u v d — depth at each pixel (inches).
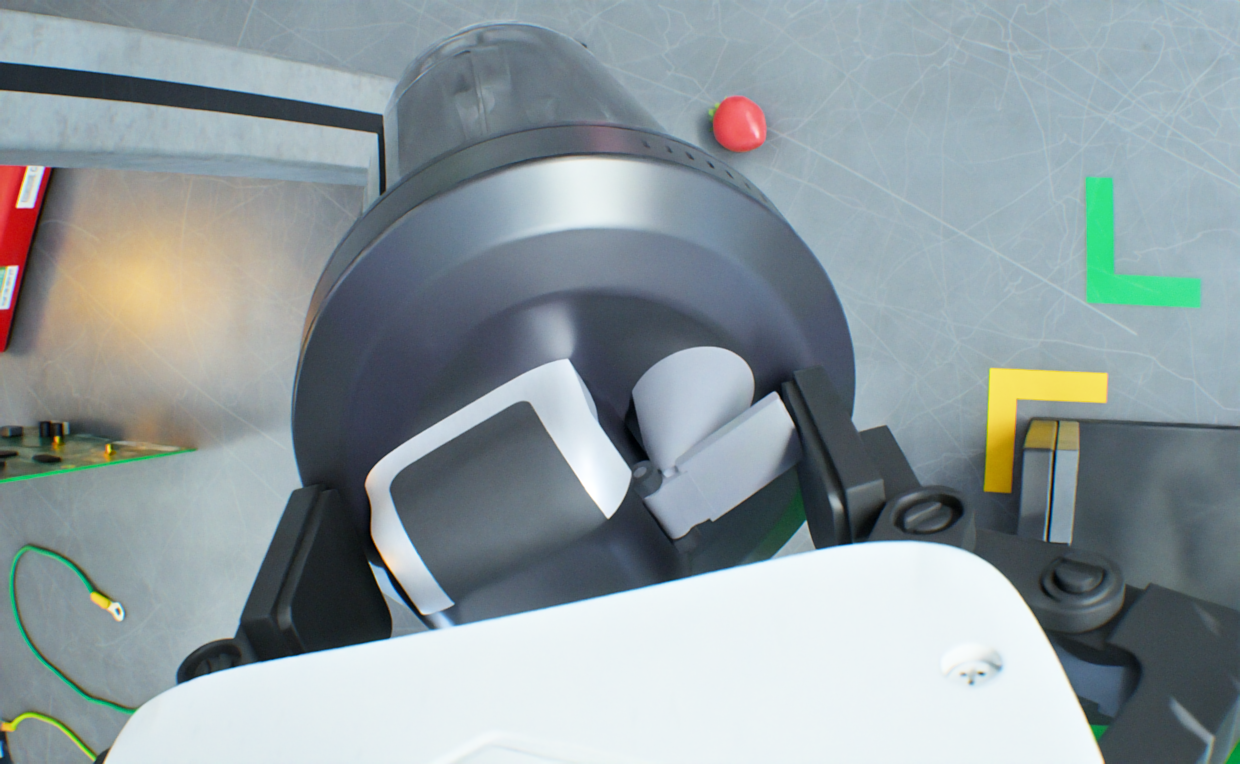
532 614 4.11
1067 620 4.37
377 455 6.63
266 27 22.51
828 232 17.67
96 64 10.51
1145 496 15.34
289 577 5.83
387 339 6.28
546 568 5.80
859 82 17.17
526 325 6.33
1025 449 13.44
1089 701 4.55
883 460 5.95
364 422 6.52
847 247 17.55
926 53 16.63
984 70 16.24
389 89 15.77
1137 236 15.42
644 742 3.29
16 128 9.56
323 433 6.62
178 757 3.72
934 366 17.10
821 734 3.15
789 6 17.54
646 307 6.40
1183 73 14.74
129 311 25.20
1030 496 13.43
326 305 6.32
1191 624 4.09
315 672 4.06
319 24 21.83
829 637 3.57
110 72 10.72
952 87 16.51
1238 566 14.66
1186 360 15.22
